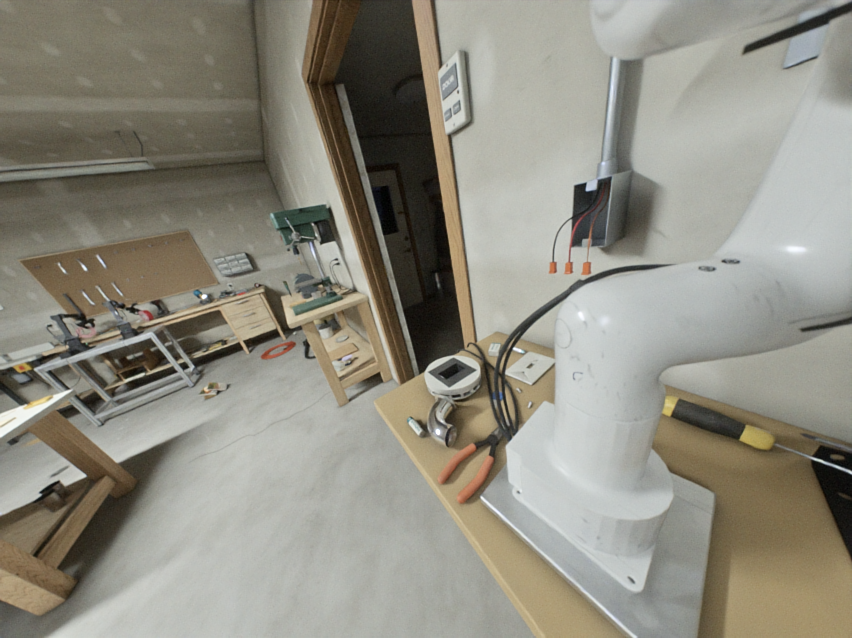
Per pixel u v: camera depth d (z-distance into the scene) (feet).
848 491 0.827
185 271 11.404
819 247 0.453
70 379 10.441
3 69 4.713
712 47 0.876
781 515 0.818
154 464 6.092
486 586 2.823
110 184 9.650
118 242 10.085
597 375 0.590
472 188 2.021
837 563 0.704
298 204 8.960
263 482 4.855
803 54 0.748
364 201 4.814
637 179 1.173
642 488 0.733
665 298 0.511
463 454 1.248
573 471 0.797
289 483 4.698
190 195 10.901
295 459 5.213
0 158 7.189
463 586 2.866
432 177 10.864
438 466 1.258
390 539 3.468
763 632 0.631
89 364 10.620
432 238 12.723
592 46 1.124
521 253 1.873
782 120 0.822
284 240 5.347
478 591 2.801
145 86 5.910
